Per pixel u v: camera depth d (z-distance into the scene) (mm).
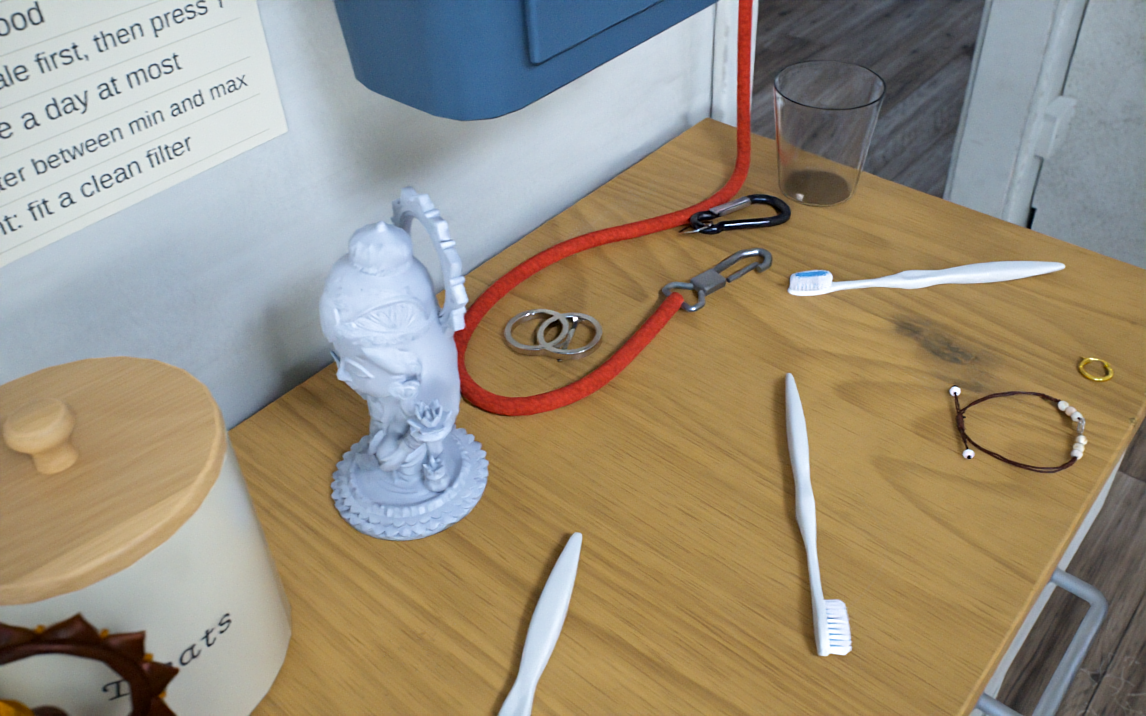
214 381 601
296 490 559
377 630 488
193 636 404
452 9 451
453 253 459
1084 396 599
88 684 387
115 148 495
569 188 802
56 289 502
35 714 301
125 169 503
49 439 376
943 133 2465
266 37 539
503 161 727
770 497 546
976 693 459
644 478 559
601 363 634
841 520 532
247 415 632
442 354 492
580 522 536
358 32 498
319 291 638
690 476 559
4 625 297
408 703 458
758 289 688
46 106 462
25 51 446
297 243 609
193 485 383
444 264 463
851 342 643
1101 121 1850
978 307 667
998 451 567
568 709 453
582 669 469
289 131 573
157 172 518
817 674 463
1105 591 1436
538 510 543
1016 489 545
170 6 489
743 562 513
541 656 464
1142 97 1783
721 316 667
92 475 388
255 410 636
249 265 588
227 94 531
